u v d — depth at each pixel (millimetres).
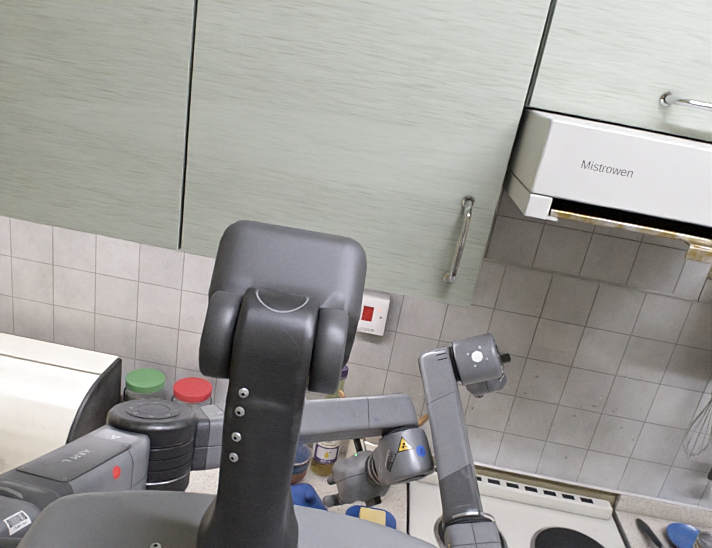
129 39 921
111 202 1014
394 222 982
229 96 937
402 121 927
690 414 1396
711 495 1466
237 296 312
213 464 806
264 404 301
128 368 1489
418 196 964
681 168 773
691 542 1423
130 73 939
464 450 939
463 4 864
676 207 790
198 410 826
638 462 1452
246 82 928
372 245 999
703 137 896
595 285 1310
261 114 942
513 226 1281
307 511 446
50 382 1283
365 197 972
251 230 356
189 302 1411
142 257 1382
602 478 1476
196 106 947
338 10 881
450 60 891
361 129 936
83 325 1458
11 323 1474
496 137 923
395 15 877
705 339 1330
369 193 970
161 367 1479
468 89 902
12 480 551
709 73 865
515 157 945
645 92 882
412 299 1359
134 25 913
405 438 980
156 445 716
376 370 1430
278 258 351
